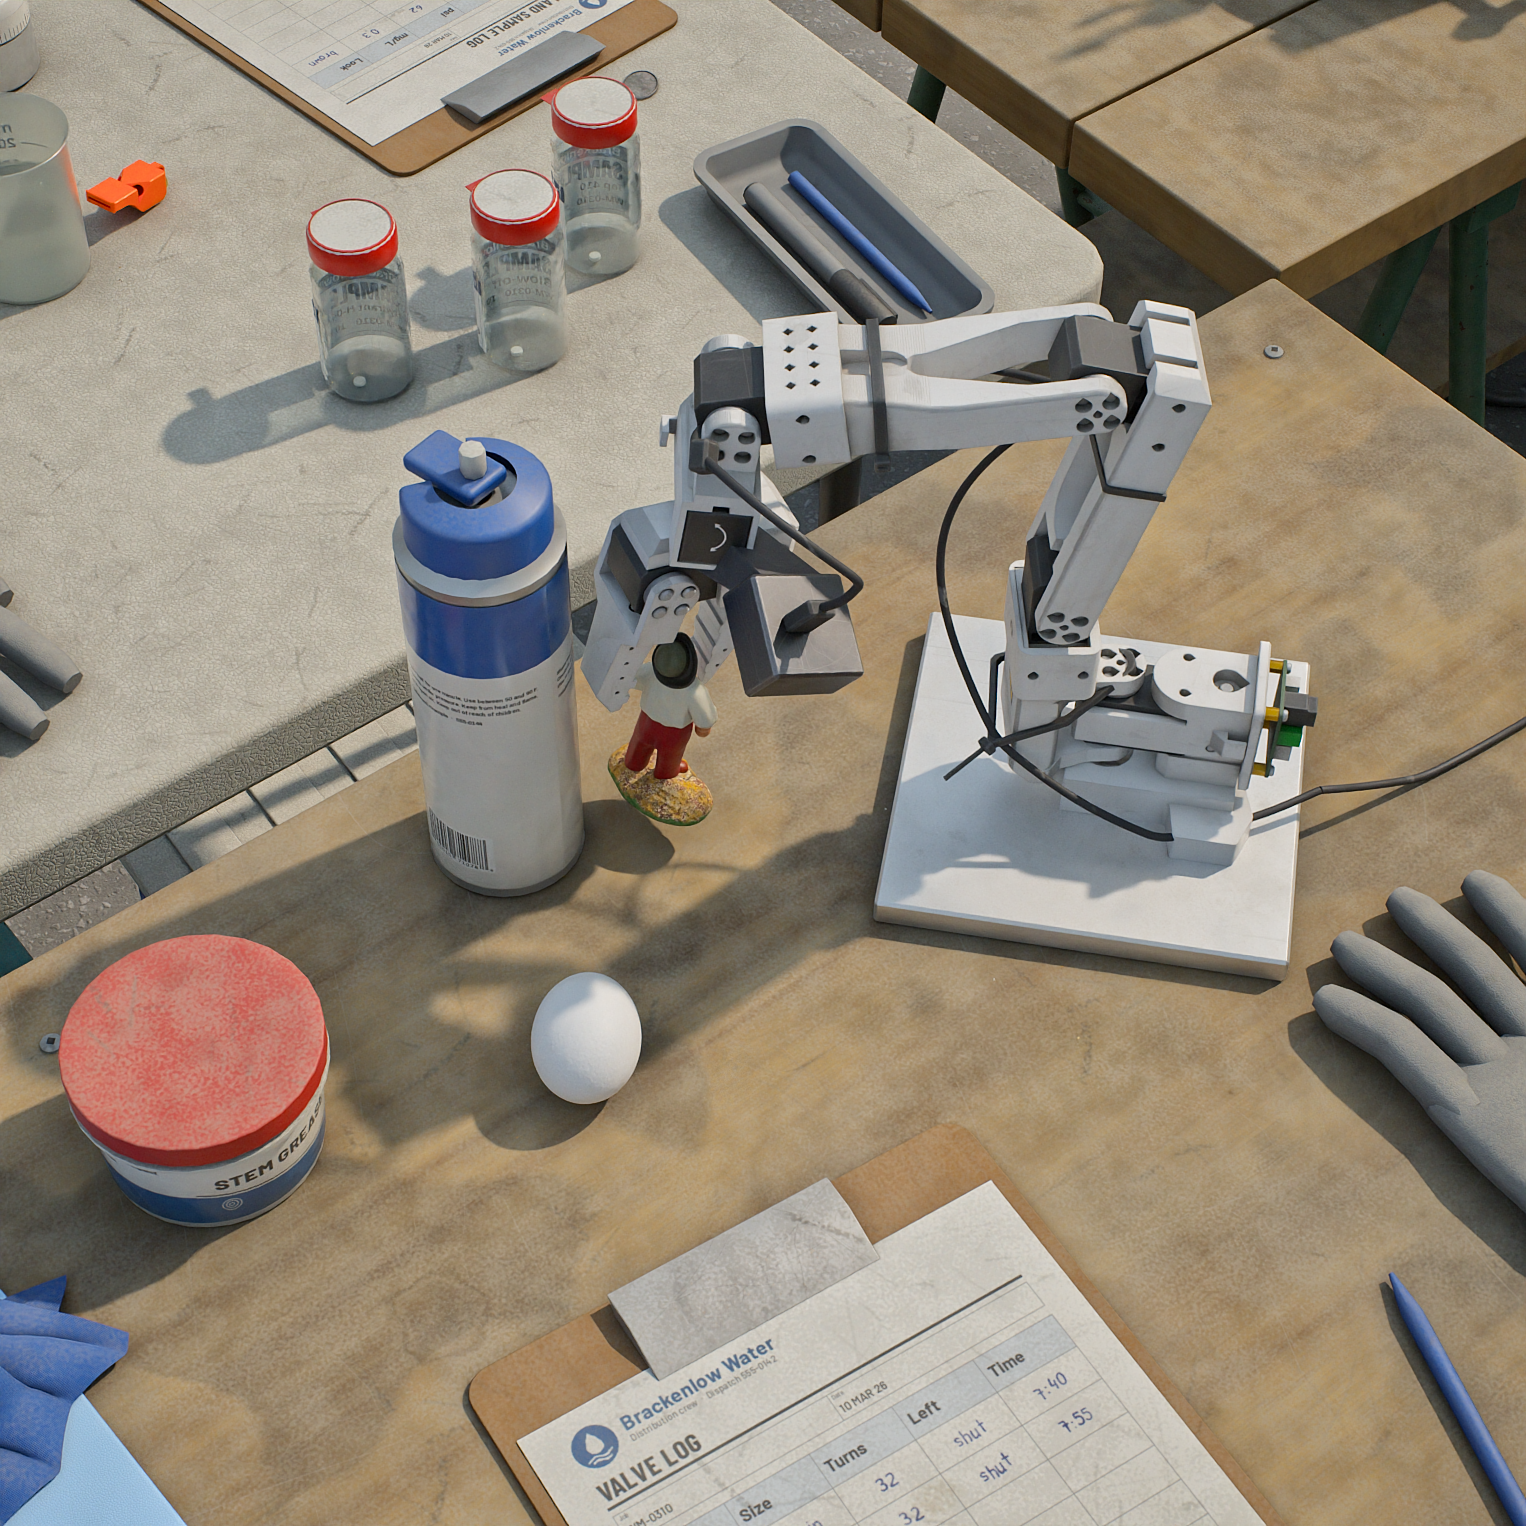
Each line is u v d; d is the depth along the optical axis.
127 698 1.345
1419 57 1.929
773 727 1.260
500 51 1.680
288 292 1.540
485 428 1.472
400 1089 1.131
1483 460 1.379
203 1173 1.051
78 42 1.687
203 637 1.372
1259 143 1.865
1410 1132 1.124
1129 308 2.387
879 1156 1.110
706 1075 1.138
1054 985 1.169
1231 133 1.871
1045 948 1.182
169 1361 1.051
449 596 1.050
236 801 2.005
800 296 1.544
